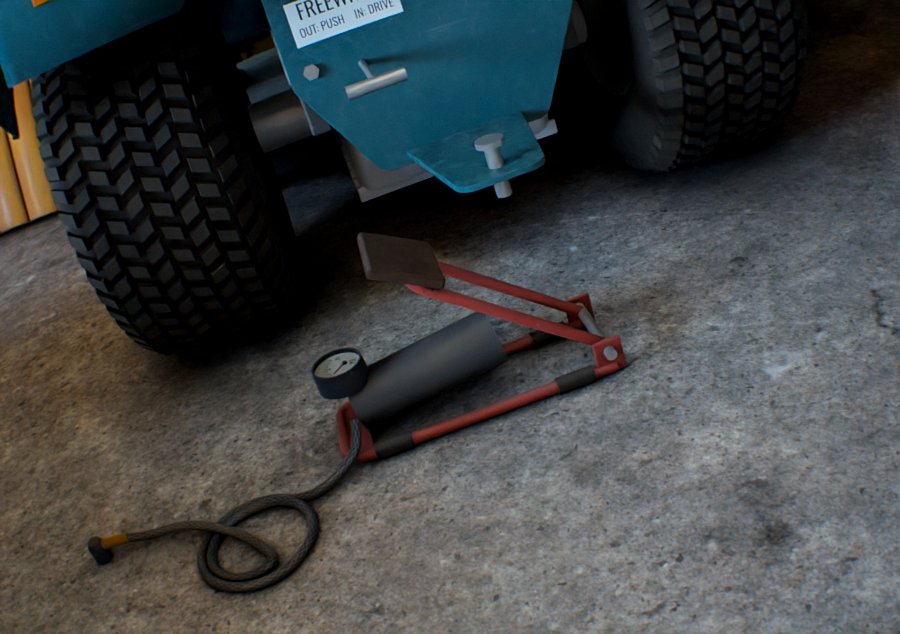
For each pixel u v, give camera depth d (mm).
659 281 1056
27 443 1157
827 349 852
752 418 803
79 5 770
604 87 1310
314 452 959
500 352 916
